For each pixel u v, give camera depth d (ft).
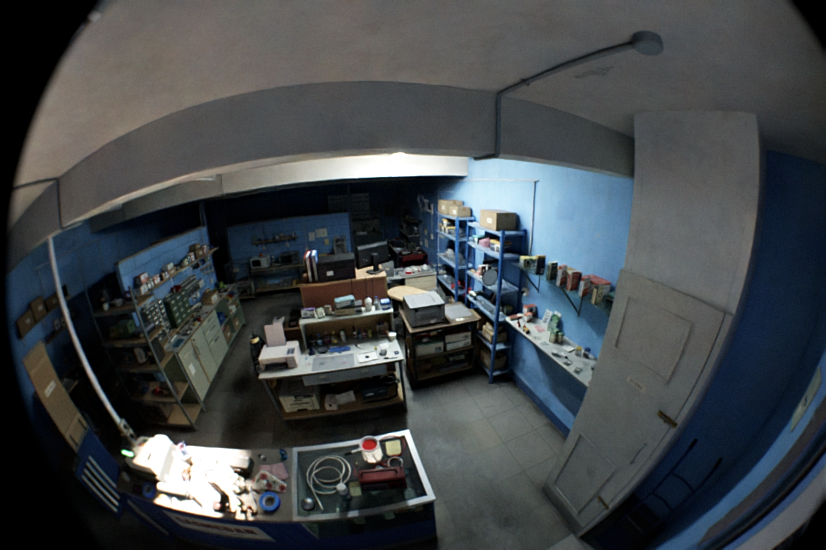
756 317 2.508
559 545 4.108
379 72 2.467
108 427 3.619
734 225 1.958
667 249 3.010
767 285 2.288
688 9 0.576
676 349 2.817
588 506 4.148
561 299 7.895
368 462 4.291
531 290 9.329
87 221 4.921
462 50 2.009
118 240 8.117
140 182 1.823
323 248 21.111
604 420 4.101
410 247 21.869
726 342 2.388
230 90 1.946
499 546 4.384
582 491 4.422
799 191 1.387
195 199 8.371
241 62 1.474
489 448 7.702
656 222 3.127
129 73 0.593
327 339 8.959
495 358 10.956
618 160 4.513
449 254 15.142
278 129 2.500
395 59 2.168
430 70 2.508
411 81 2.833
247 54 1.385
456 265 12.997
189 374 7.251
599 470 4.052
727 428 2.727
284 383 8.264
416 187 21.996
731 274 2.071
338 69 2.225
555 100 3.261
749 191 1.657
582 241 6.820
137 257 5.911
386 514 4.016
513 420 8.839
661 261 3.131
